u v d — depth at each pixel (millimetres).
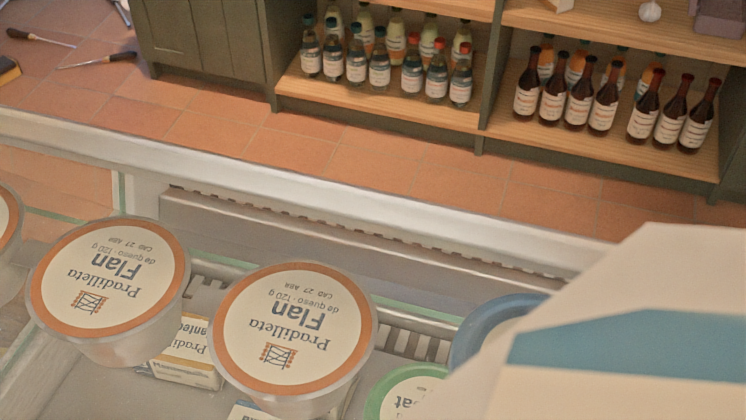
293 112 2241
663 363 166
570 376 164
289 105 2234
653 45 1704
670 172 1943
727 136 1918
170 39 2191
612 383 162
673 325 173
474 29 2239
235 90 2313
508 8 1776
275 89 2163
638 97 2058
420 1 1808
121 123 2204
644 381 163
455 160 2098
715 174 1919
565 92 1960
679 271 184
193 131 2180
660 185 2021
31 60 2418
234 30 2081
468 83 2026
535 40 2202
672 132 1927
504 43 2007
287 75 2202
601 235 1907
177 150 310
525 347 169
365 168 2075
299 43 2276
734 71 2010
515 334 171
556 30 1752
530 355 167
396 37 2150
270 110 2247
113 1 2618
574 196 2003
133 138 314
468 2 1794
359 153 2117
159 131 2180
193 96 2292
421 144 2144
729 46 1671
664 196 2003
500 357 167
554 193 2010
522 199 1994
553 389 161
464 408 159
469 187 2025
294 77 2195
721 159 1925
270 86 2161
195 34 2138
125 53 2399
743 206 1979
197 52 2185
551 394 161
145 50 2244
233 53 2144
